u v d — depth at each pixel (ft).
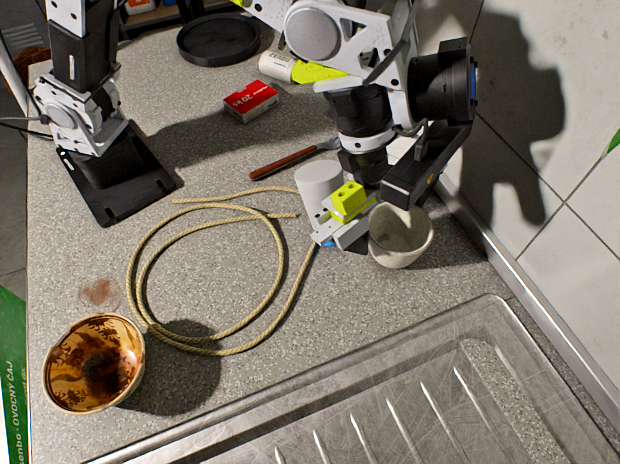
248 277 1.732
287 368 1.508
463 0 1.426
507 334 1.550
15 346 2.099
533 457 1.314
